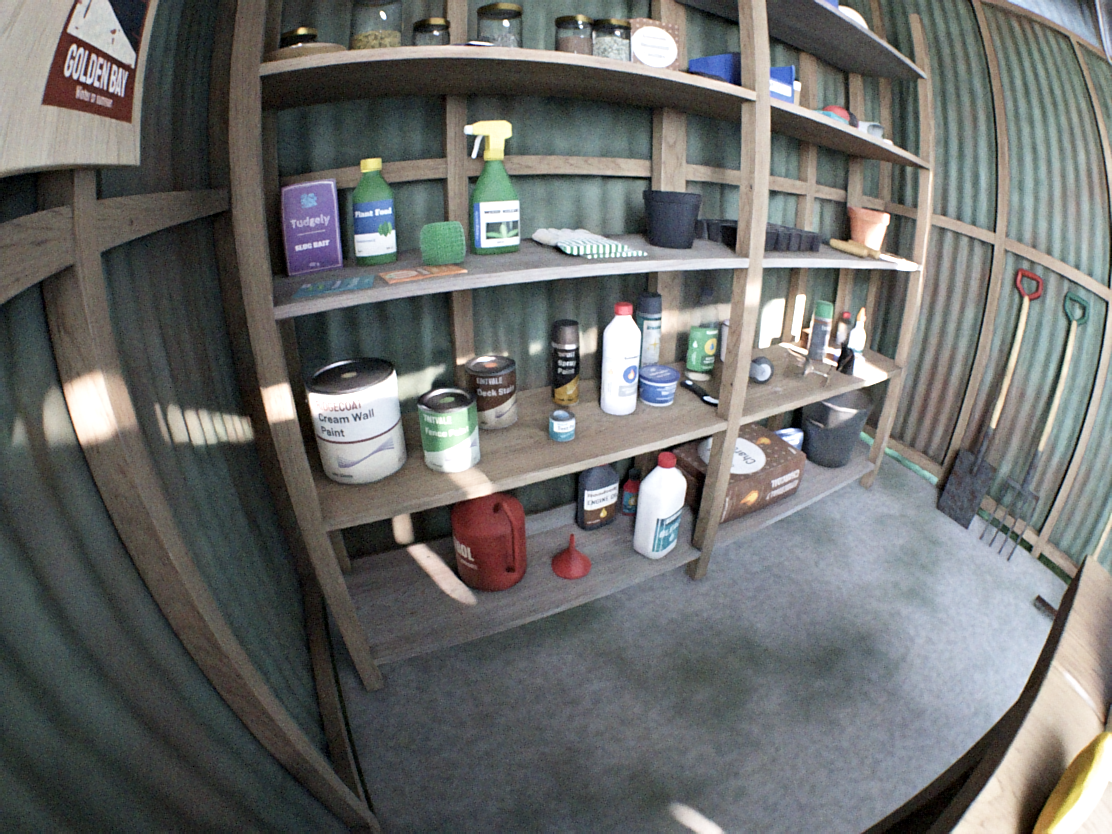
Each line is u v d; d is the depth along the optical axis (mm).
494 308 1243
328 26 779
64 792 77
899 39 1258
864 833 326
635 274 1373
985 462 1367
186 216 520
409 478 943
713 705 995
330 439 877
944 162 1360
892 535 1467
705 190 1354
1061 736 76
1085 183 702
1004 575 1167
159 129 474
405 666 1108
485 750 911
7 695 74
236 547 725
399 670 1096
